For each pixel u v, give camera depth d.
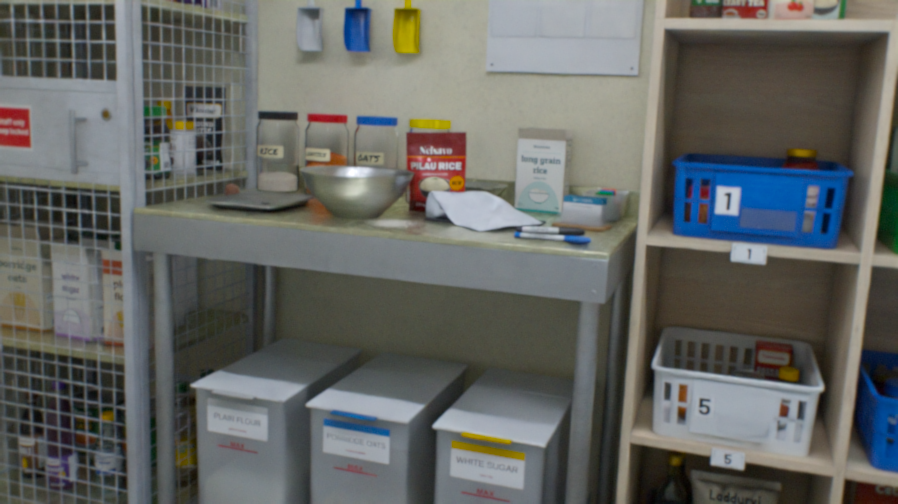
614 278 1.604
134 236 1.823
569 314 2.104
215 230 1.755
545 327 2.129
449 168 1.882
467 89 2.100
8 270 2.134
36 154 1.906
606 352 2.088
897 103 1.794
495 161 2.105
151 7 1.873
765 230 1.573
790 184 1.547
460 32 2.084
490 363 2.191
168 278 1.864
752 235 1.588
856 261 1.519
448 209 1.775
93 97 1.833
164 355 1.888
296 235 1.695
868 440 1.635
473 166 2.126
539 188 1.975
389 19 2.138
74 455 2.230
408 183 1.797
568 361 2.123
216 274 2.196
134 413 1.927
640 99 1.971
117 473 1.981
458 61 2.097
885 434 1.563
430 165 1.889
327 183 1.716
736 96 1.894
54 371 2.498
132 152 1.836
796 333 1.929
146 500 1.994
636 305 1.658
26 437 2.249
